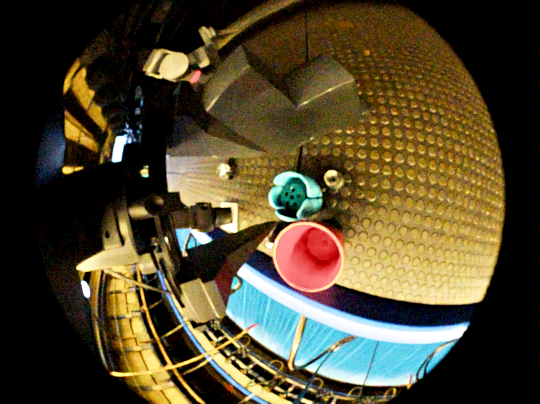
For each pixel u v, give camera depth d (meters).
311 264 0.232
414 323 0.071
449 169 0.088
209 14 0.349
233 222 0.415
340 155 0.236
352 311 0.167
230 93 0.125
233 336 1.639
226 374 0.751
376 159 0.192
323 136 0.257
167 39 0.453
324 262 0.232
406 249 0.148
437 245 0.102
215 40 0.717
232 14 0.406
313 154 0.272
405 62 0.093
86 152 1.127
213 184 0.519
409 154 0.149
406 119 0.141
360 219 0.211
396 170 0.168
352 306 0.175
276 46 0.340
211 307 0.055
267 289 0.280
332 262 0.213
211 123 0.073
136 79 0.777
